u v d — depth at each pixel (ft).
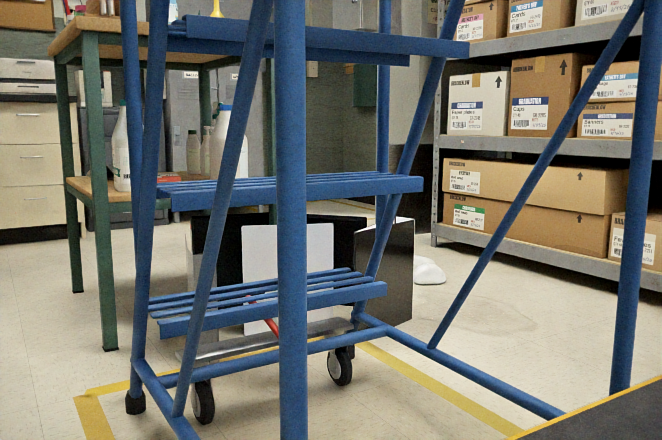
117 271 7.672
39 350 5.019
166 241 9.598
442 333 3.776
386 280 5.399
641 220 2.546
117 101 11.755
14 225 9.169
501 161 8.065
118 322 5.720
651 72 2.437
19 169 9.088
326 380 4.436
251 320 3.658
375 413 3.934
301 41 1.548
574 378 4.470
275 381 4.419
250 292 3.985
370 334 4.202
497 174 7.953
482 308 6.148
